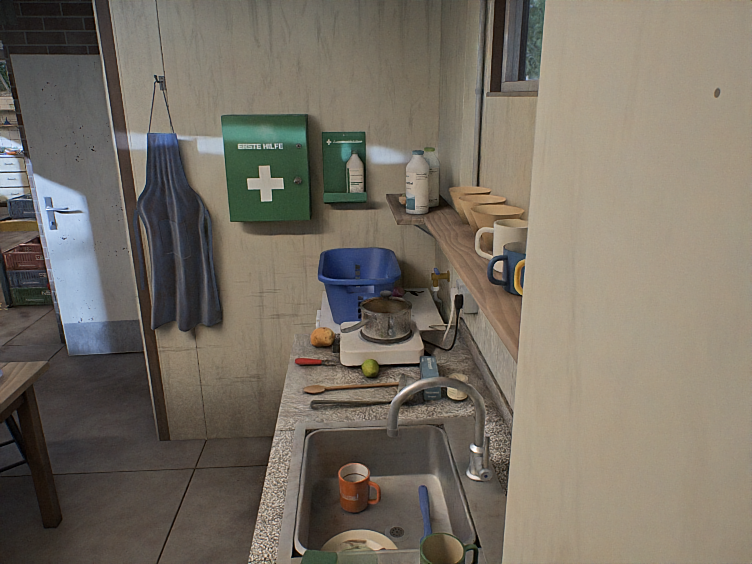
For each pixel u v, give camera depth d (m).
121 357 3.982
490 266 0.962
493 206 1.291
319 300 2.815
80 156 3.591
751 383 0.142
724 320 0.152
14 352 4.073
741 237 0.144
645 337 0.192
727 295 0.150
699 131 0.160
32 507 2.524
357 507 1.415
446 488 1.431
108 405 3.360
